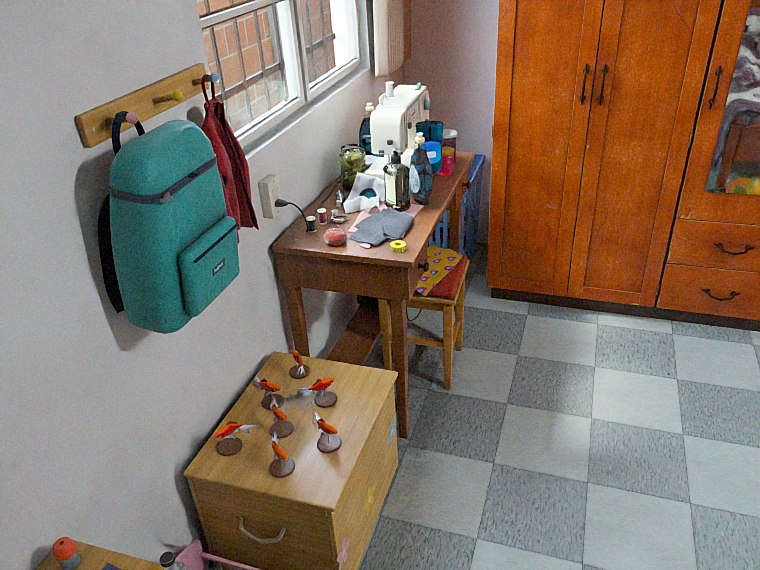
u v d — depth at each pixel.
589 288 2.730
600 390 2.384
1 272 1.056
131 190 1.132
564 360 2.544
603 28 2.191
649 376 2.438
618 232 2.565
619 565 1.776
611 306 2.787
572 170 2.482
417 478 2.071
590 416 2.272
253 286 1.886
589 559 1.796
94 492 1.339
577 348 2.605
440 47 2.942
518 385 2.430
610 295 2.717
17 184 1.065
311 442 1.656
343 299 2.644
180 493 1.651
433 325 2.792
